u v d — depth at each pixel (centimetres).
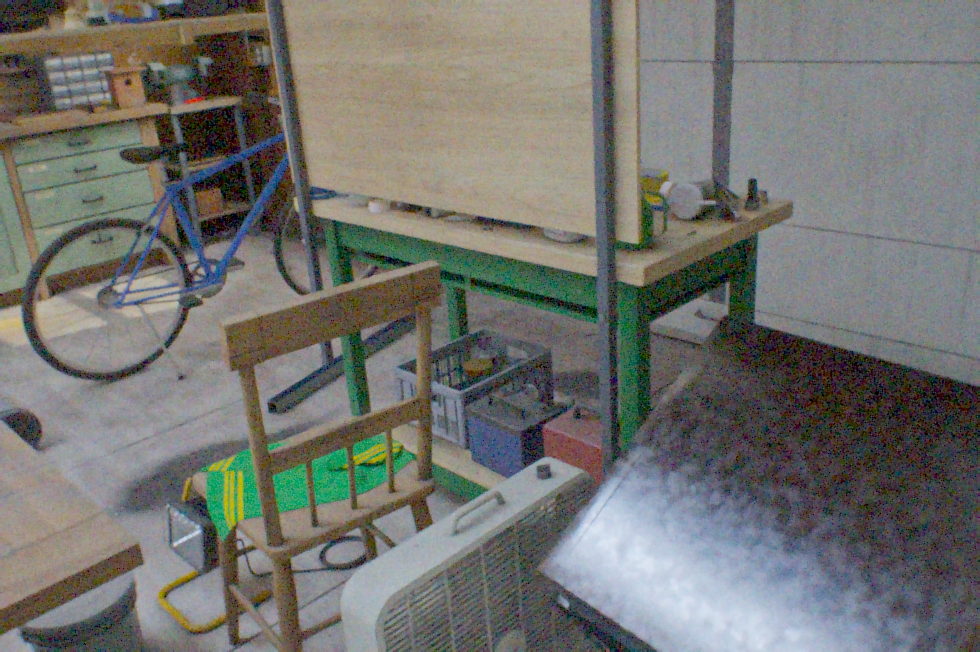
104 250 475.1
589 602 114.3
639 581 112.7
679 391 129.7
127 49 522.1
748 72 291.0
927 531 98.8
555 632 163.3
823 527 105.2
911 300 275.7
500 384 232.1
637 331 163.2
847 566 100.7
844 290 290.6
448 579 138.6
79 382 352.7
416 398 167.8
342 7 187.8
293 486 177.7
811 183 287.3
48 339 402.9
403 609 132.7
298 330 144.3
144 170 481.3
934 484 101.9
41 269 316.3
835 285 292.3
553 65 151.6
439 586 137.2
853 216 280.7
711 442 121.0
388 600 129.9
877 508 103.4
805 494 109.1
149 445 296.9
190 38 303.5
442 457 225.6
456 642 143.0
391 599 130.2
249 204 549.4
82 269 470.9
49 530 117.3
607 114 144.7
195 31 306.3
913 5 249.2
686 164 319.1
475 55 164.2
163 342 361.9
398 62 180.4
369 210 206.1
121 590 184.8
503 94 162.1
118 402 331.7
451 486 225.5
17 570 109.3
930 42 249.0
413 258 207.1
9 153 431.9
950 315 268.5
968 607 91.7
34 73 488.3
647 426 128.4
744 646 100.6
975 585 92.7
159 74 516.8
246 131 563.3
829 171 281.7
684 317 341.2
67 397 339.6
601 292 156.5
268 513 155.1
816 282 296.9
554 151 157.5
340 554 230.8
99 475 280.1
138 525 251.1
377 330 382.6
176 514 209.1
